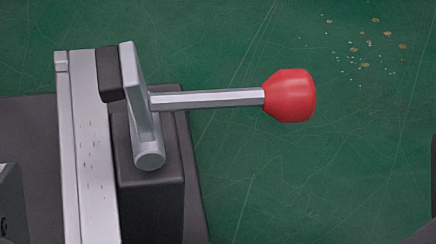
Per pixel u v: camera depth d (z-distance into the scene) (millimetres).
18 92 372
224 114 370
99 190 280
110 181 283
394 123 371
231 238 331
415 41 403
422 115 375
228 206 340
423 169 356
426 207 345
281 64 390
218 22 405
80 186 281
